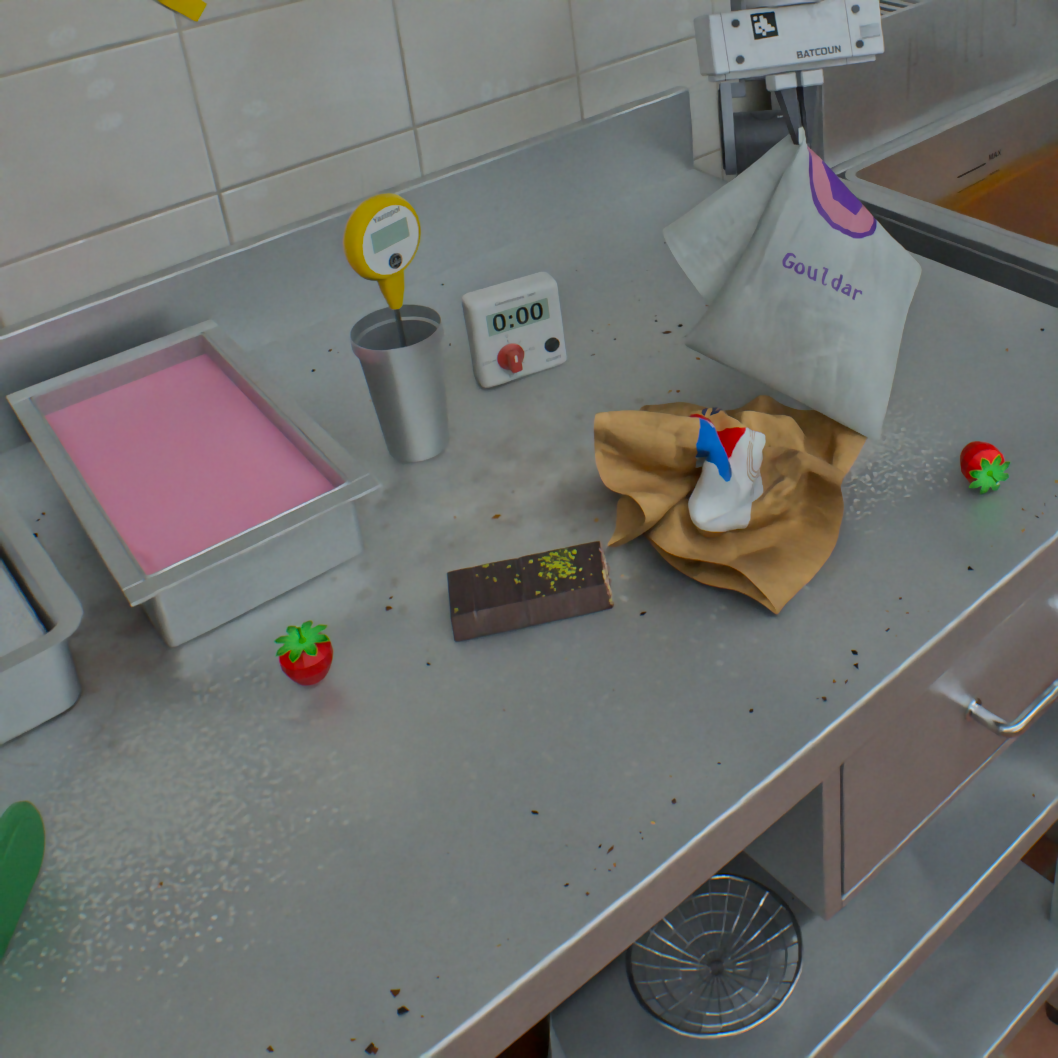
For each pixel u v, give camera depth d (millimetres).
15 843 612
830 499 850
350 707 739
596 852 641
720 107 1179
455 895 620
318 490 869
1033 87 1658
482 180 1259
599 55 1344
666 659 764
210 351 1032
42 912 615
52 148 979
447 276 1246
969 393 1012
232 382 1003
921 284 1182
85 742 719
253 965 587
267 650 785
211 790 685
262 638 795
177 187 1061
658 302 1177
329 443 885
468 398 1043
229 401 979
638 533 834
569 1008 956
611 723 720
